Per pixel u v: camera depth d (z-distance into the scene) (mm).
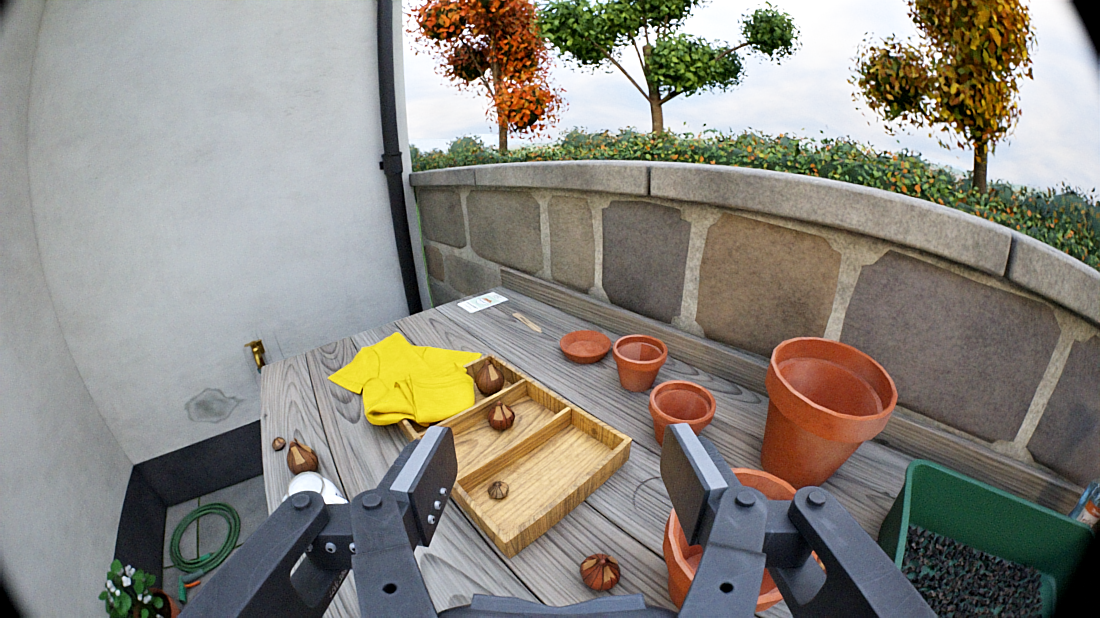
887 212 278
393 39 1157
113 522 407
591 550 294
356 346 717
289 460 354
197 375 964
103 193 542
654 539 296
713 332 562
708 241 529
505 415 457
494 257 1058
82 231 496
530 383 521
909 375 293
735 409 468
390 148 1250
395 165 1277
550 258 864
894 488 246
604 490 368
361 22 1041
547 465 403
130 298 711
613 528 317
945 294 236
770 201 408
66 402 394
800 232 406
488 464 377
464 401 493
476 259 1177
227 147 879
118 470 589
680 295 605
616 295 720
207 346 985
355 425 480
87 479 370
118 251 643
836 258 369
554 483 375
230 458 1094
